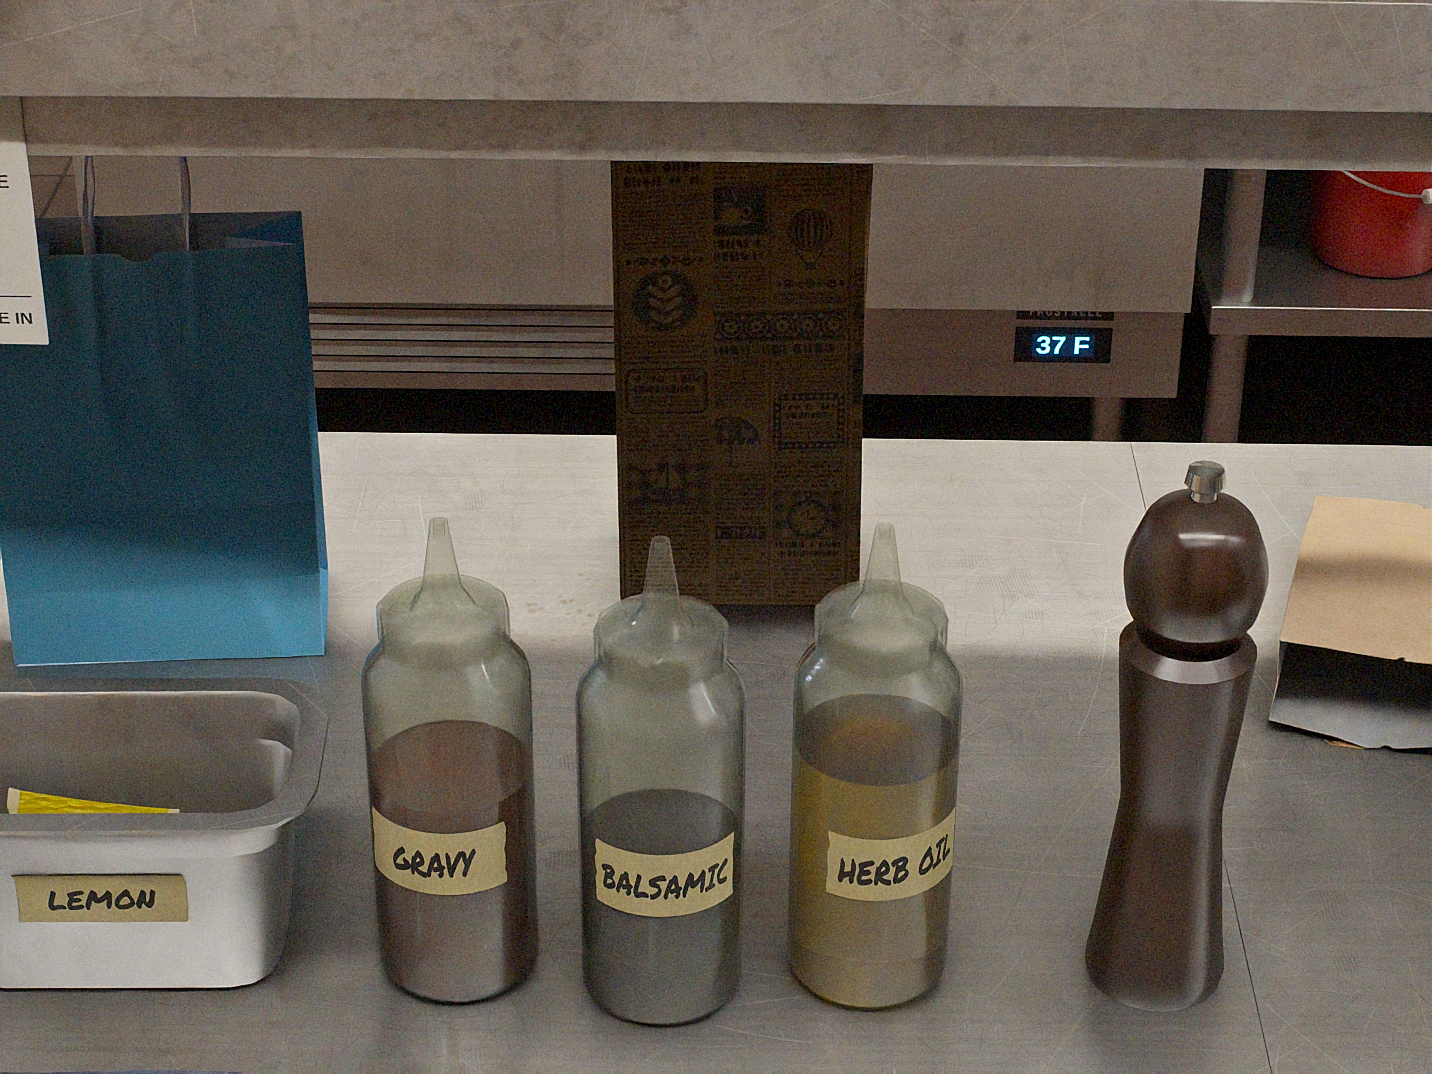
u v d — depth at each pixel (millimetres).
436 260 3211
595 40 1076
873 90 1085
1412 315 3258
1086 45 1074
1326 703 1391
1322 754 1359
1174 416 3585
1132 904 1183
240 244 1352
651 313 1396
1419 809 1322
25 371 1350
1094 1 1066
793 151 1115
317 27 1075
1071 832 1306
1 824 1136
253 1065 1167
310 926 1244
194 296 1342
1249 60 1076
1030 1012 1199
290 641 1422
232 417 1371
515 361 3331
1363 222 3285
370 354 3325
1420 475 1589
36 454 1369
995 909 1257
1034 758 1355
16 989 1206
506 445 1610
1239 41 1073
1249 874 1280
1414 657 1340
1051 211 3172
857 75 1082
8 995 1202
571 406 3595
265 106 1108
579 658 1426
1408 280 3320
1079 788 1335
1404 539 1461
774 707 1390
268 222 1365
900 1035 1186
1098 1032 1188
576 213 3181
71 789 1235
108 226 1368
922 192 3163
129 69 1084
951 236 3189
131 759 1229
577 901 1260
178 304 1344
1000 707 1391
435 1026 1188
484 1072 1164
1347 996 1208
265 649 1422
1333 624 1369
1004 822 1312
